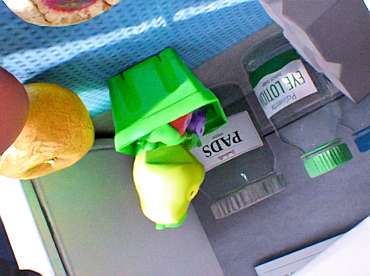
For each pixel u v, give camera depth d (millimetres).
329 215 525
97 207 358
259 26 333
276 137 552
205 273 451
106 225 357
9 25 196
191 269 433
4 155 230
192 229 472
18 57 225
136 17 239
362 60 61
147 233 399
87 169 371
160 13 247
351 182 513
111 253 346
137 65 294
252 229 568
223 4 271
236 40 340
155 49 291
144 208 314
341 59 60
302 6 58
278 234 553
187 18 268
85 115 252
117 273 341
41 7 167
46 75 257
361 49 60
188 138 338
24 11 164
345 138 515
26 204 301
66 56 246
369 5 55
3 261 86
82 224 334
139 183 312
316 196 531
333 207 522
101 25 231
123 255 357
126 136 278
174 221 316
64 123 236
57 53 238
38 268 297
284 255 550
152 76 288
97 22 226
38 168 257
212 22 290
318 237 531
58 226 313
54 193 325
